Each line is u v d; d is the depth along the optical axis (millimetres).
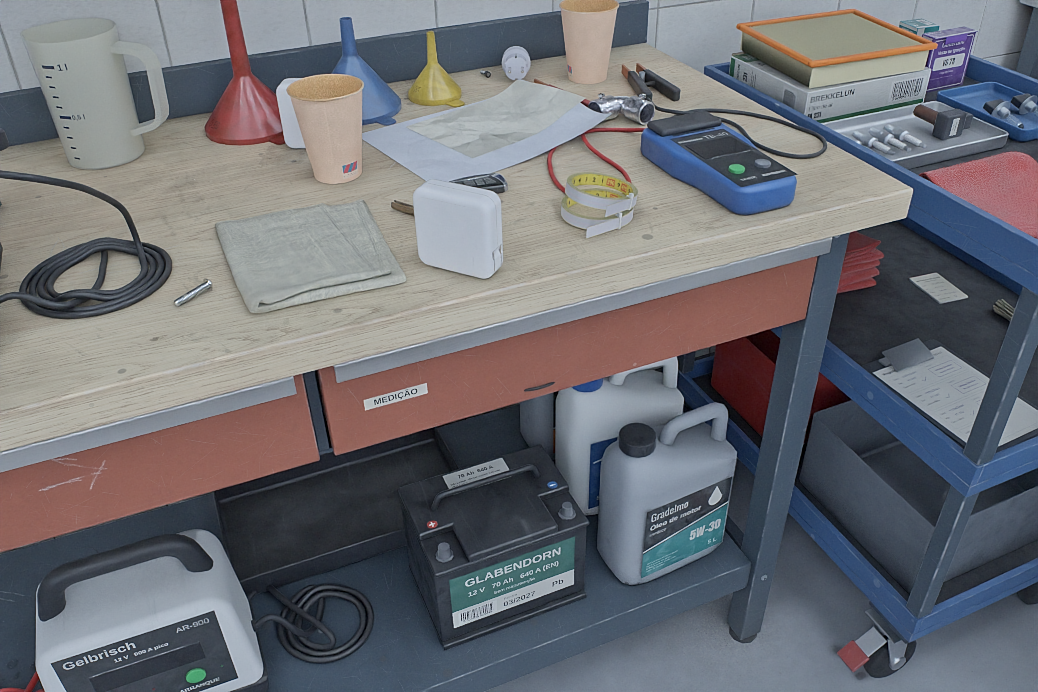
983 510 1349
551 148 1137
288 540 1514
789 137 1175
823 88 1331
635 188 998
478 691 1339
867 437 1654
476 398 997
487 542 1261
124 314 851
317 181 1087
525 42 1427
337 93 1082
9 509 830
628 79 1347
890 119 1362
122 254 947
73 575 1092
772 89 1390
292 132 1151
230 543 1510
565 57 1461
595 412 1422
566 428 1464
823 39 1393
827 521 1503
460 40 1381
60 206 1045
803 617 1624
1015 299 1536
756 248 990
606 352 1041
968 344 1430
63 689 1103
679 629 1609
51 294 873
